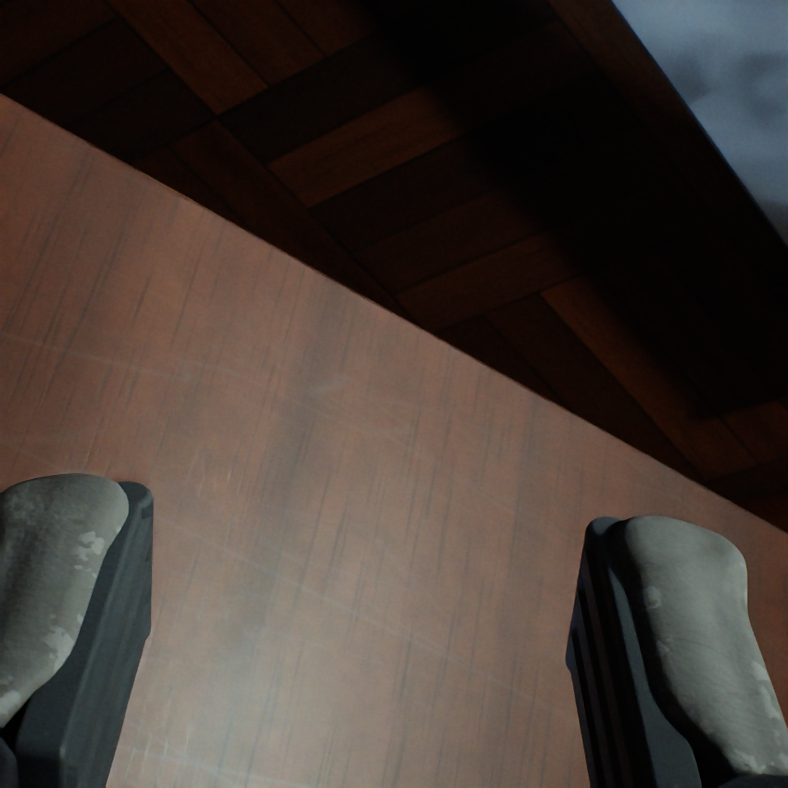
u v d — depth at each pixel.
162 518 0.338
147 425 0.348
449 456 0.390
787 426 0.639
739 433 0.646
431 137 0.562
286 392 0.373
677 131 0.544
